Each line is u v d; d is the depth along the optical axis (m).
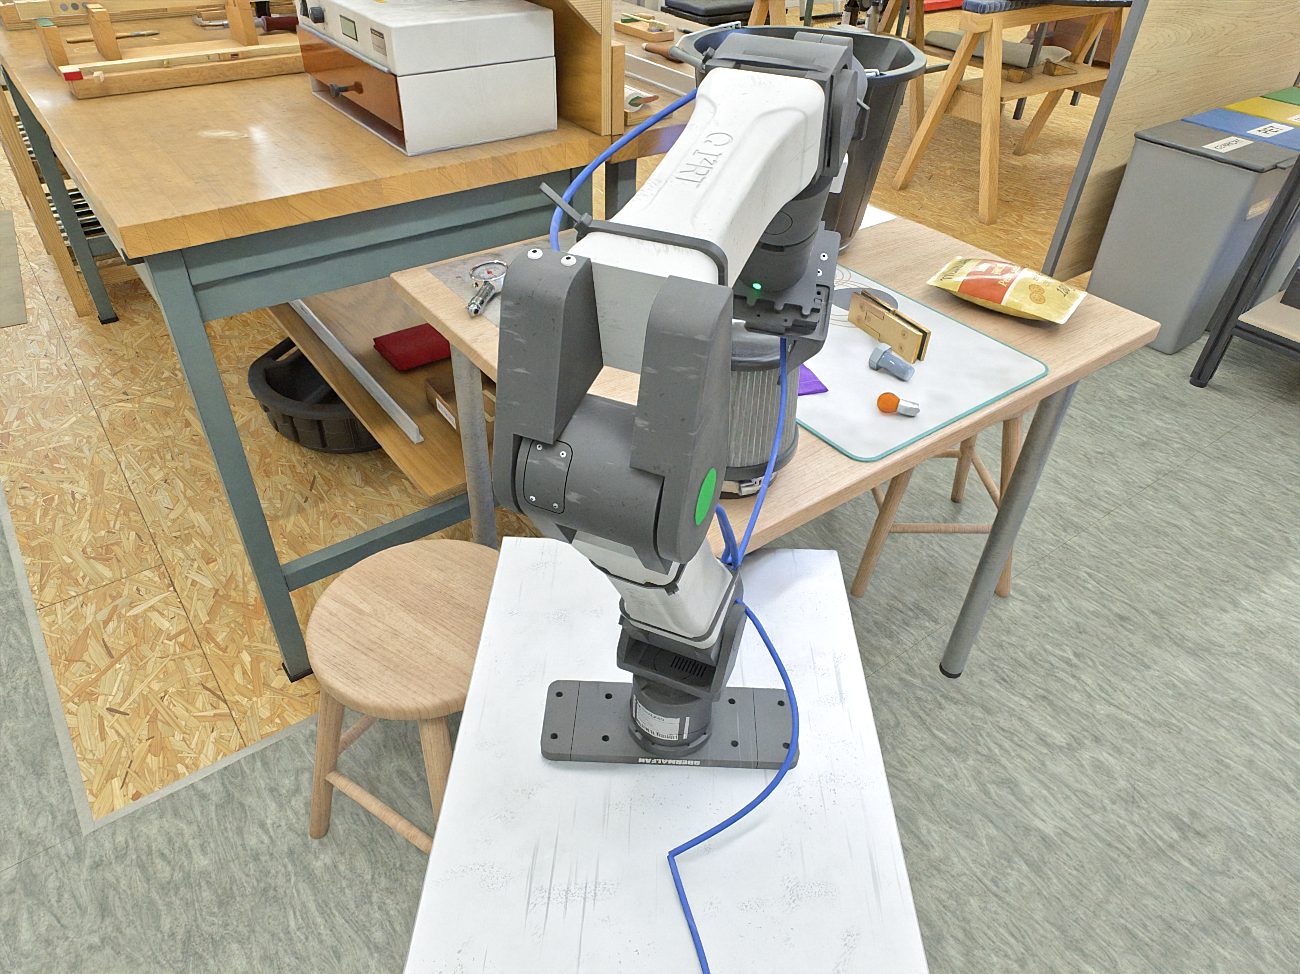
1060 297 1.134
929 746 1.499
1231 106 2.711
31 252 2.924
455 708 1.006
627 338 0.374
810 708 0.709
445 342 1.960
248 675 1.569
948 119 4.558
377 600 1.118
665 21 2.092
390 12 1.191
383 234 1.231
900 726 1.530
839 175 0.649
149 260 1.061
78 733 1.463
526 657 0.741
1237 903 1.299
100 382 2.311
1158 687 1.618
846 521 1.964
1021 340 1.113
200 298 1.134
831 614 0.793
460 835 0.613
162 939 1.208
